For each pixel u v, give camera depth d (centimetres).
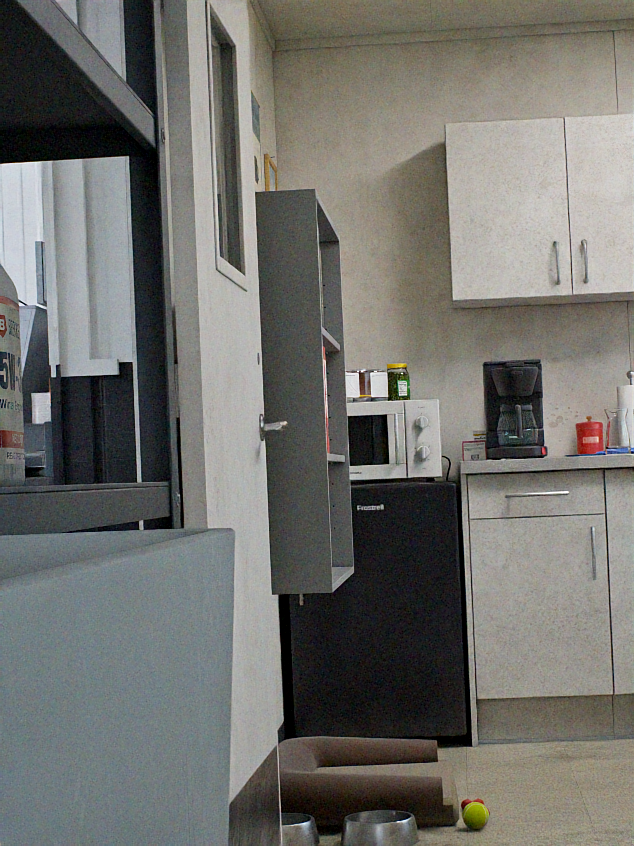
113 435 318.8
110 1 320.9
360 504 566.9
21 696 33.8
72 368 317.7
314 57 630.5
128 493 142.9
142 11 167.5
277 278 431.1
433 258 625.2
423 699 563.7
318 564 428.5
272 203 431.6
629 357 618.7
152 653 48.2
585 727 567.7
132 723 45.4
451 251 594.5
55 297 317.9
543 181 592.6
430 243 625.4
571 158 592.0
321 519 428.8
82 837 39.5
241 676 363.2
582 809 452.6
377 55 628.6
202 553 57.4
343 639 566.3
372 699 565.1
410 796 434.7
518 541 564.5
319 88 630.0
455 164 595.2
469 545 610.8
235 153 394.9
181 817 53.7
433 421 579.1
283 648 579.4
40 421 442.2
